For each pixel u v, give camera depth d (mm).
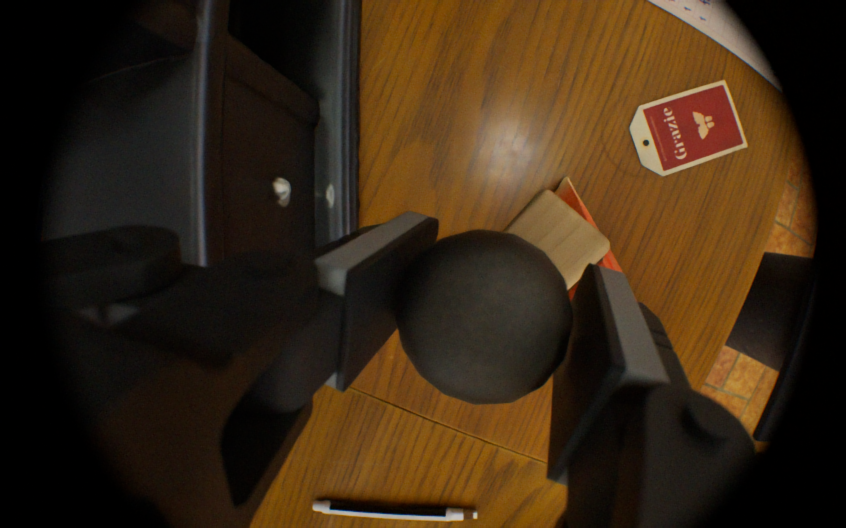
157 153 101
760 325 337
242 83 124
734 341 395
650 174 196
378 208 213
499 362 50
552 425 53
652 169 194
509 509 225
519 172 203
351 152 200
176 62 97
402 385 223
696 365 204
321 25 186
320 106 190
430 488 229
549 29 193
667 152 192
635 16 187
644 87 191
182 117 99
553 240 96
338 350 51
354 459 232
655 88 190
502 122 201
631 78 191
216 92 105
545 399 215
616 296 54
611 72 192
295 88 161
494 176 205
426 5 198
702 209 194
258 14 189
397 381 223
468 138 204
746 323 361
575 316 65
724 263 196
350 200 202
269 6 188
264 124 141
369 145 210
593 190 200
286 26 188
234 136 122
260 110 138
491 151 204
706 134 189
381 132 209
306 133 182
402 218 70
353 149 201
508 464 222
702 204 194
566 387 53
